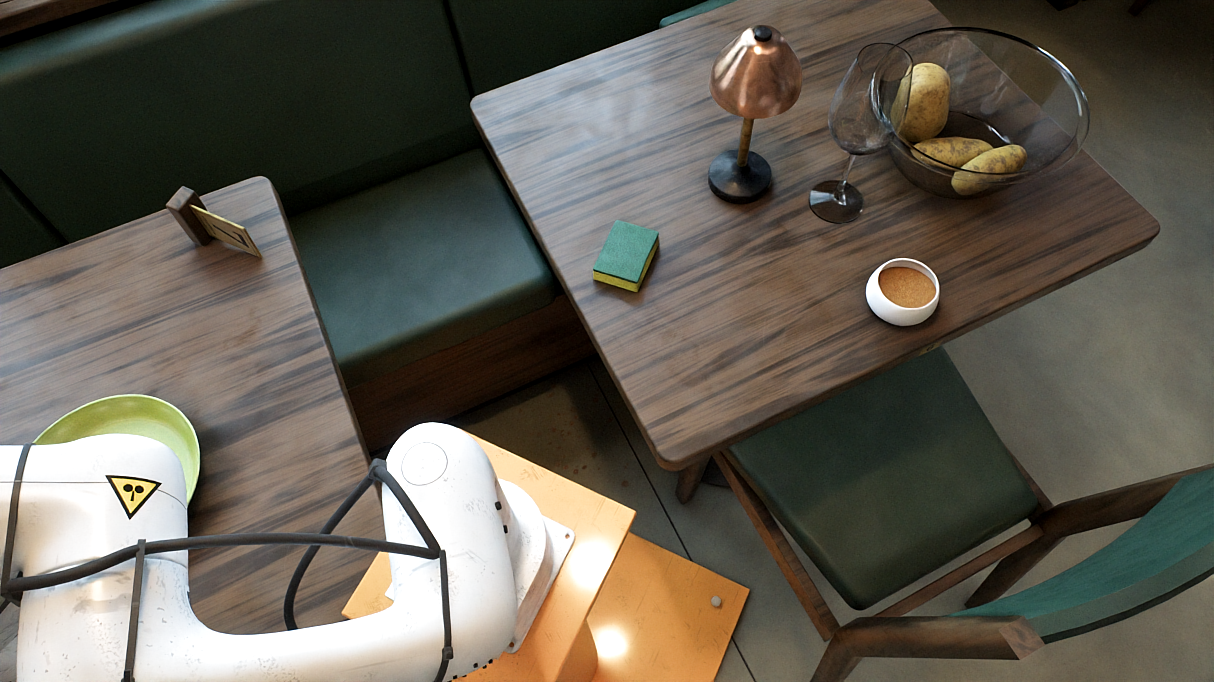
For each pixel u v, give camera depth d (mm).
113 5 1131
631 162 1053
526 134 1085
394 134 1360
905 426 1165
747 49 826
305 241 1374
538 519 726
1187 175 1941
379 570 784
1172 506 818
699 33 1168
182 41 1115
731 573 1522
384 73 1275
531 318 1426
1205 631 1439
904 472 1132
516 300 1321
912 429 1163
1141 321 1751
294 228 1389
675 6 1419
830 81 1111
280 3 1135
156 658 404
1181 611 1457
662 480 1618
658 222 1004
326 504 841
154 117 1172
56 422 868
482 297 1304
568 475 1631
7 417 906
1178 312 1758
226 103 1202
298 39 1181
